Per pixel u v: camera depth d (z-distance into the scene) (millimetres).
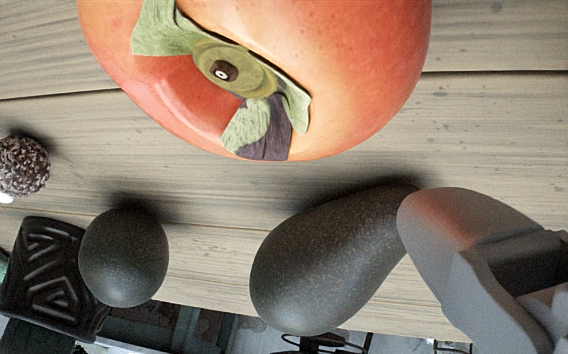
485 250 82
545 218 229
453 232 88
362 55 83
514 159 191
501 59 145
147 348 1933
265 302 238
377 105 95
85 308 412
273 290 233
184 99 110
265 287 237
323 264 220
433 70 157
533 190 209
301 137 100
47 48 189
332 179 240
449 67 154
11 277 400
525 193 212
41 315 387
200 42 92
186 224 349
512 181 206
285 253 232
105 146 260
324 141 100
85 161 285
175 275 502
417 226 99
